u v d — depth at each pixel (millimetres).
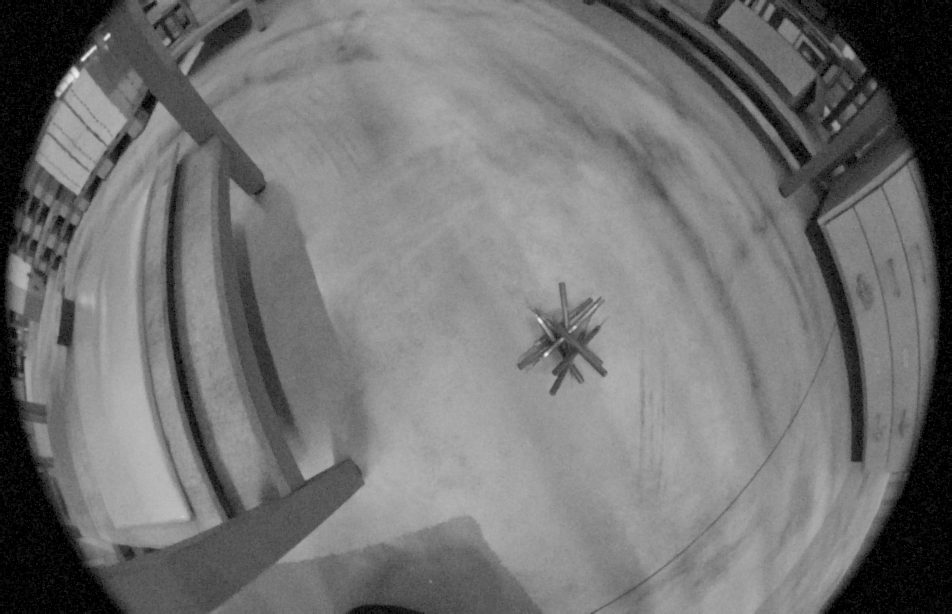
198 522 160
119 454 140
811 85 255
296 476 252
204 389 231
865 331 299
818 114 316
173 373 205
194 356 239
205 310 252
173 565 54
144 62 109
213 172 305
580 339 423
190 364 237
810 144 355
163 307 219
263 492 209
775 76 367
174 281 260
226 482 207
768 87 404
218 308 253
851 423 356
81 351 189
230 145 371
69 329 184
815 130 398
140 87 566
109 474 144
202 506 167
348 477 348
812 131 387
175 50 496
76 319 203
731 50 440
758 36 312
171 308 251
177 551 65
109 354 169
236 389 233
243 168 430
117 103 403
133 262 213
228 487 206
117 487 142
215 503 173
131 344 186
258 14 678
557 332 435
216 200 304
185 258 268
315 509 239
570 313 453
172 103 210
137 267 216
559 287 436
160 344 206
